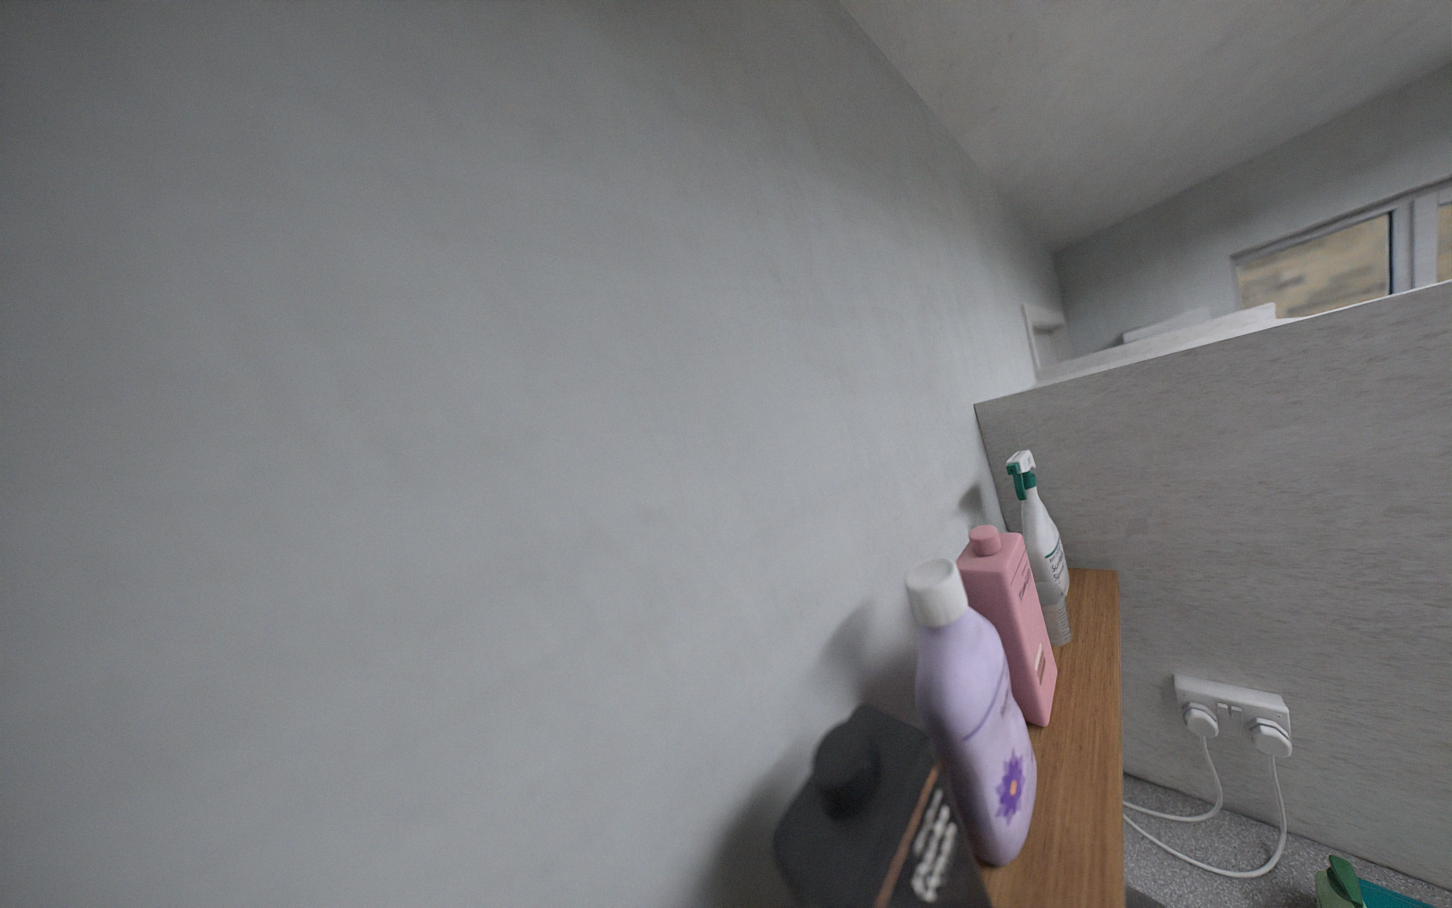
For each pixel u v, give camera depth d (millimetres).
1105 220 1778
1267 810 624
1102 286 2008
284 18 134
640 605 199
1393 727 486
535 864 155
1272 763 547
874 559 371
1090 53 697
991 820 270
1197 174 1545
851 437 368
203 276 115
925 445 495
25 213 97
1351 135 1399
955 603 266
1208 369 464
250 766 111
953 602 265
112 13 110
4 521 91
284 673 117
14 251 96
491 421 163
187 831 103
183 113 116
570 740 169
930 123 697
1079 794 314
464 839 141
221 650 110
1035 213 1406
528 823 155
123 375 104
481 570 154
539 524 171
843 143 434
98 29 108
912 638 406
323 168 136
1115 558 619
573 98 208
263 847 111
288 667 118
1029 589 390
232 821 108
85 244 103
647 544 206
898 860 165
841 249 400
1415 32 985
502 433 165
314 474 126
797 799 188
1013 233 1217
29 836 89
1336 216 1486
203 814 105
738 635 242
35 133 100
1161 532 563
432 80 163
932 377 544
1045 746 360
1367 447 410
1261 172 1554
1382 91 1300
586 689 176
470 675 148
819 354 347
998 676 289
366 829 125
